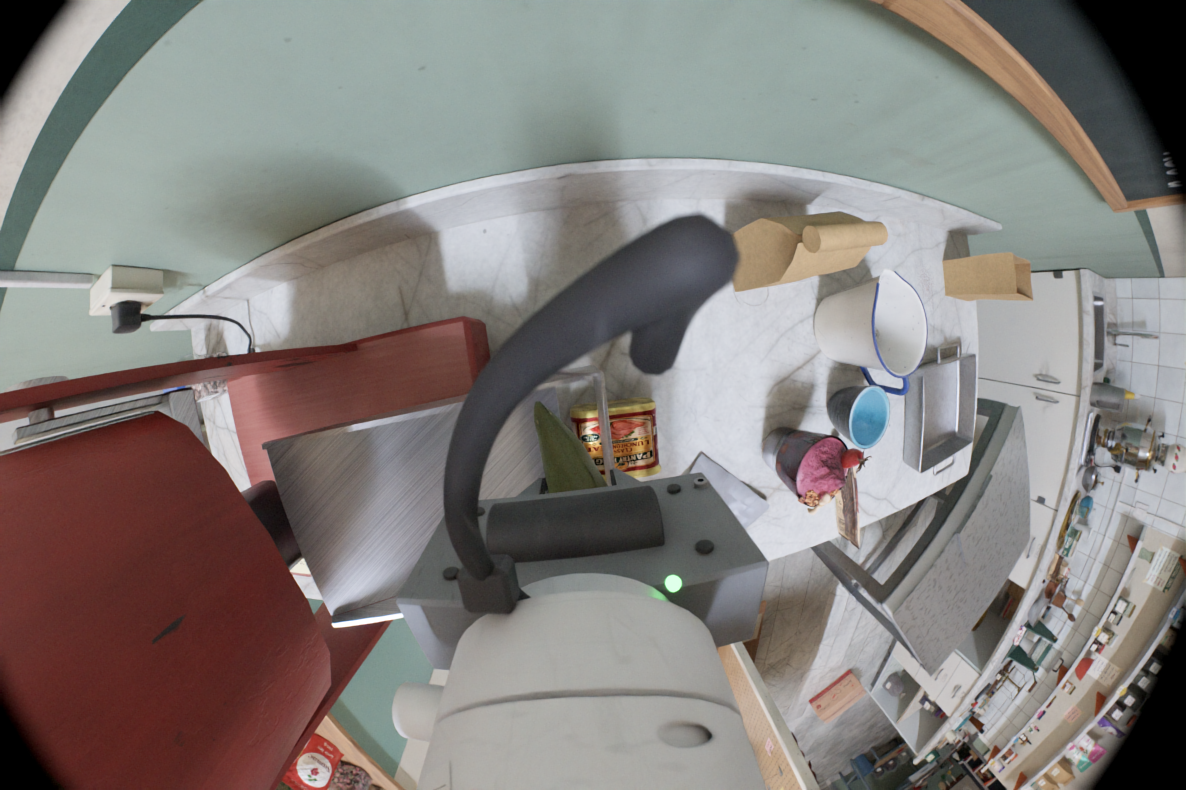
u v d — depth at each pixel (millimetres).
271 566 130
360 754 566
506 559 79
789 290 432
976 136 134
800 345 445
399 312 430
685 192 385
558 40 140
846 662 1623
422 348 345
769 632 1507
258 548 126
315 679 132
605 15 120
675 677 54
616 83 189
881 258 422
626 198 398
